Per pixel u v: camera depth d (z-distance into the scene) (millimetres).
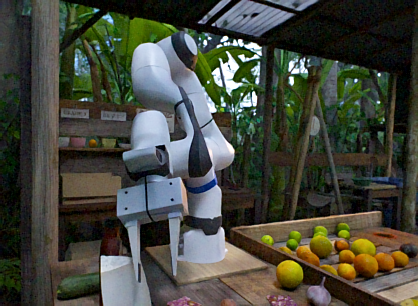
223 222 3084
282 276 836
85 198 2057
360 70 6381
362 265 998
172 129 2750
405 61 4209
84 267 951
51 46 1028
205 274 902
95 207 1979
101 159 2540
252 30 3305
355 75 6578
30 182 1118
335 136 5494
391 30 3347
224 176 3055
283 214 3366
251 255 1107
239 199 2489
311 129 3045
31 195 1122
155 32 4107
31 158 1051
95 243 2425
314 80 2986
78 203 2038
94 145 2373
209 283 870
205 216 990
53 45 1033
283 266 847
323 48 3607
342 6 2869
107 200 2125
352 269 964
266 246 1063
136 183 670
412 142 2046
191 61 972
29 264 1133
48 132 1037
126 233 3690
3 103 2816
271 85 3339
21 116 1092
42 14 1008
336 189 3171
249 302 779
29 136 1107
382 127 4923
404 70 4518
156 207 595
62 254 1934
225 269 943
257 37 3224
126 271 573
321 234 1304
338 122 8261
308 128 2925
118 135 2538
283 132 4385
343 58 3832
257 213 2619
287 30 3133
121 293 560
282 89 4676
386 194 3430
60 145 2257
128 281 574
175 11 2927
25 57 1086
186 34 957
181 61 955
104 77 3811
